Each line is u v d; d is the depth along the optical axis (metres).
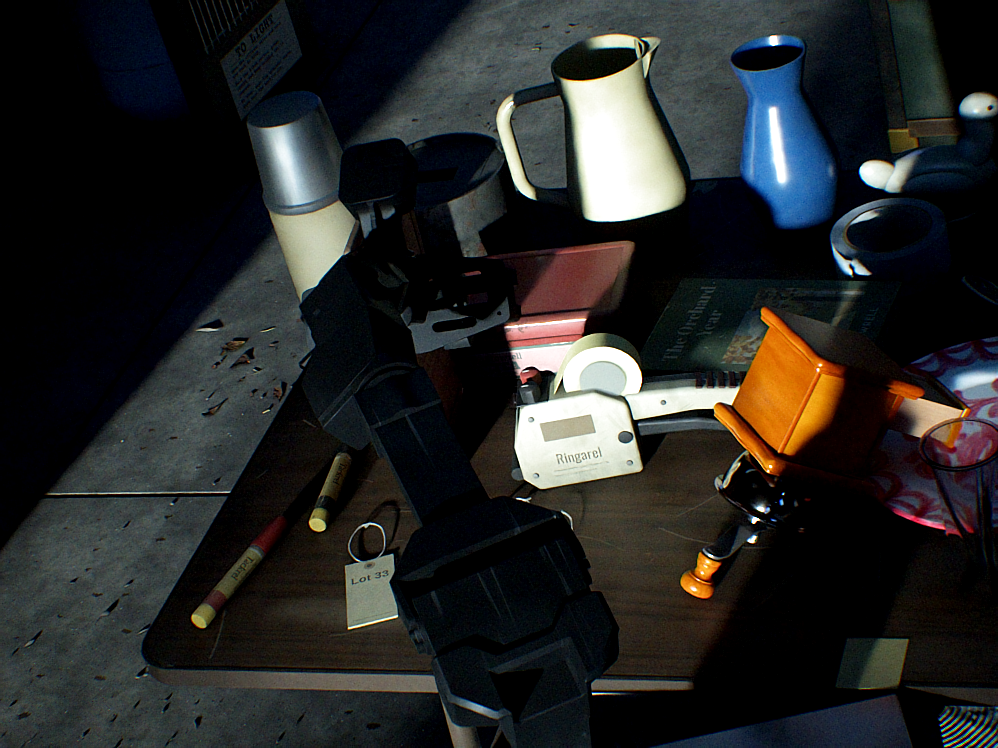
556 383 1.942
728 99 4.095
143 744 2.998
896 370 1.793
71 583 3.342
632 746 1.793
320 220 2.075
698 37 4.334
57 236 4.304
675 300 2.131
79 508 3.506
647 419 1.955
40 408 3.788
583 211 2.235
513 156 2.232
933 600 1.742
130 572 3.331
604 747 1.803
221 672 1.887
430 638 1.163
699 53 4.277
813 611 1.766
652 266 2.250
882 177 2.166
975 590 1.740
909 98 3.702
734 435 1.815
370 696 2.965
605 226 2.228
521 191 2.256
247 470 2.126
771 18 4.324
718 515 1.895
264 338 3.797
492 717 1.137
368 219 1.495
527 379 1.948
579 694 1.157
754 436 1.792
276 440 2.156
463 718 1.171
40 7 4.412
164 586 3.281
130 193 4.380
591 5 4.574
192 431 3.611
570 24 4.524
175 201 4.304
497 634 1.162
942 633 1.709
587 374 1.925
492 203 2.281
